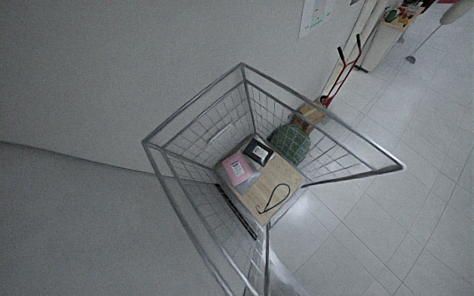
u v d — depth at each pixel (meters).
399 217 1.353
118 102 0.392
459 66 1.998
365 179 1.617
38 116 0.262
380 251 1.263
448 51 2.193
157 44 0.362
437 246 1.130
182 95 0.543
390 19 1.511
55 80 0.250
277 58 0.792
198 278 0.466
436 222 1.220
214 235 0.395
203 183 1.340
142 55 0.355
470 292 0.979
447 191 1.312
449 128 1.604
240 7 0.439
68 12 0.205
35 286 0.174
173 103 0.540
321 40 0.985
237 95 0.789
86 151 0.407
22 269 0.175
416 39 2.494
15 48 0.195
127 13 0.268
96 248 0.275
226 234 0.937
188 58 0.455
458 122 1.606
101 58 0.292
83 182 0.362
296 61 0.963
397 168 0.308
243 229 1.293
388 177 1.563
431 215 1.262
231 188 1.046
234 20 0.462
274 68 0.845
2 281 0.164
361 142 1.820
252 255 1.004
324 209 1.576
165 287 0.344
